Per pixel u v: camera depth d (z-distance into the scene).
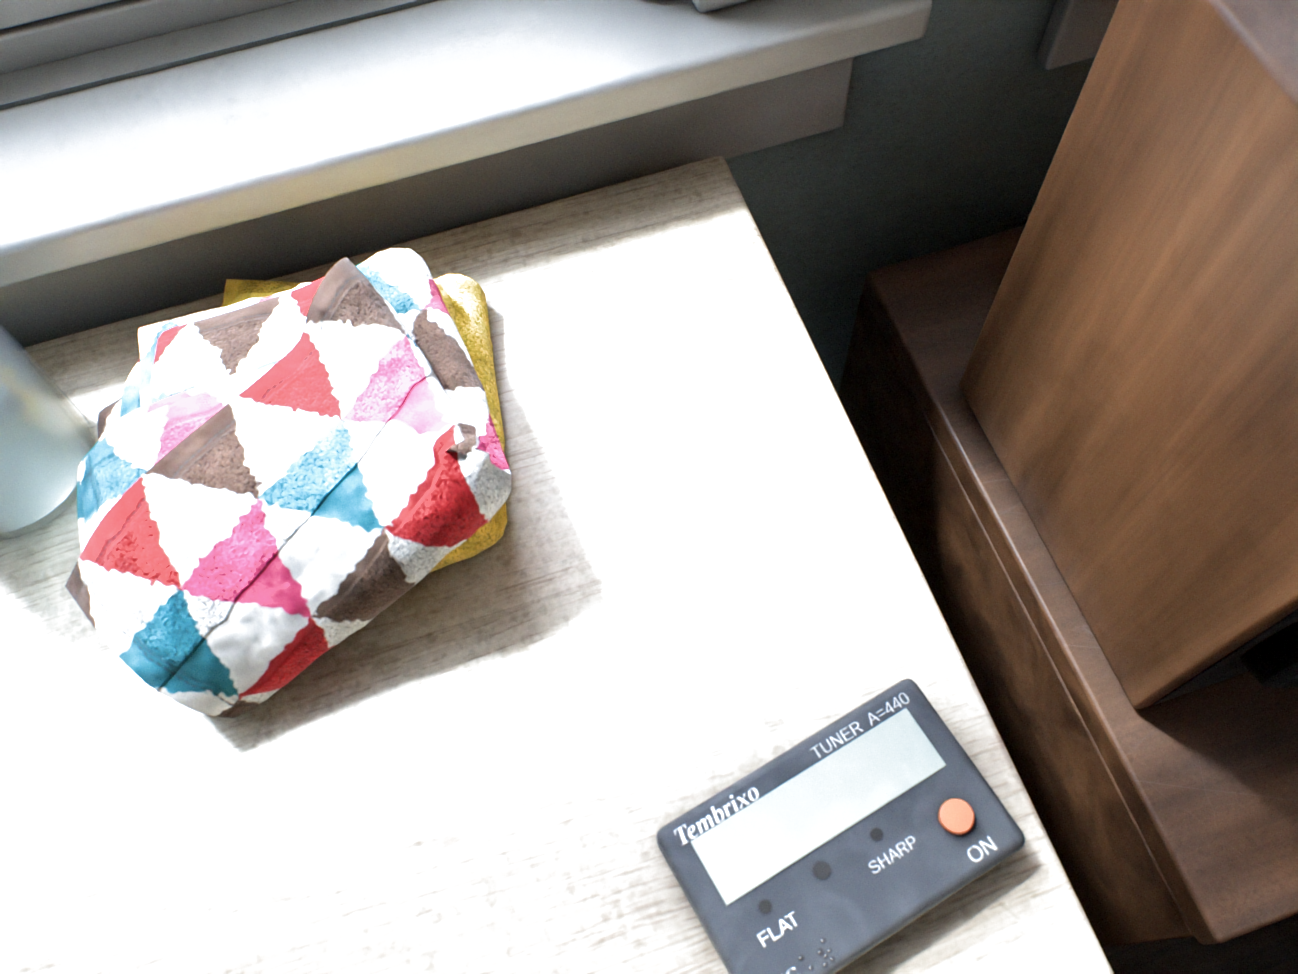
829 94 0.557
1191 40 0.337
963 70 0.595
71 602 0.430
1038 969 0.358
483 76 0.470
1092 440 0.471
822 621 0.415
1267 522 0.372
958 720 0.396
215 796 0.393
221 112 0.465
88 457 0.404
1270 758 0.502
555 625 0.418
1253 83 0.318
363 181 0.466
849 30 0.481
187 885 0.379
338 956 0.367
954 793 0.367
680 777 0.390
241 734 0.403
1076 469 0.493
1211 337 0.372
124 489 0.387
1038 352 0.494
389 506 0.377
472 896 0.374
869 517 0.435
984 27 0.570
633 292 0.490
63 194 0.447
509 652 0.414
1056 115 0.657
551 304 0.489
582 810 0.386
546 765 0.394
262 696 0.397
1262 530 0.376
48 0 0.460
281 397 0.395
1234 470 0.381
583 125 0.479
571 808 0.387
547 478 0.448
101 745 0.403
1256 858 0.483
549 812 0.386
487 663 0.412
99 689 0.413
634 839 0.381
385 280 0.432
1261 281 0.340
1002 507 0.566
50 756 0.402
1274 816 0.490
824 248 0.701
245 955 0.368
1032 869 0.372
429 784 0.392
